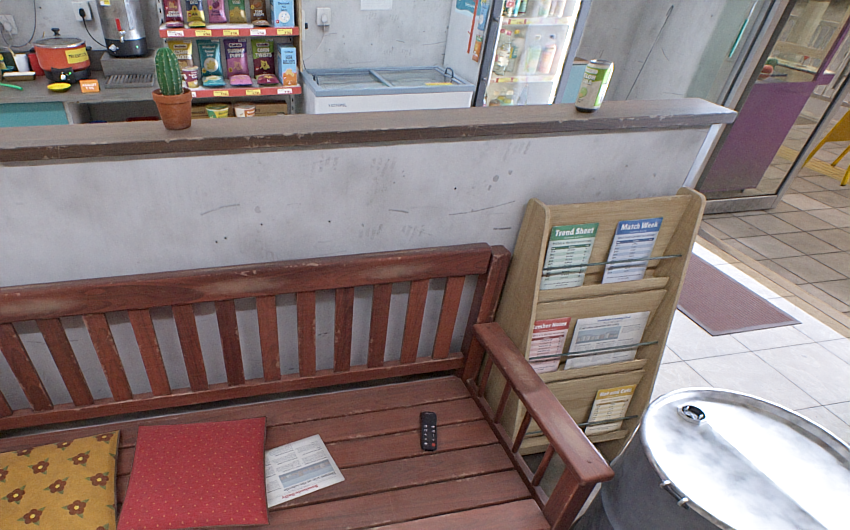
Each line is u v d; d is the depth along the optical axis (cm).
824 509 103.3
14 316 130.9
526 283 154.3
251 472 143.5
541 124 132.8
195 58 320.0
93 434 160.4
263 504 138.1
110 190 122.9
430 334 176.9
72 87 283.5
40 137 116.0
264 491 141.6
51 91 276.5
